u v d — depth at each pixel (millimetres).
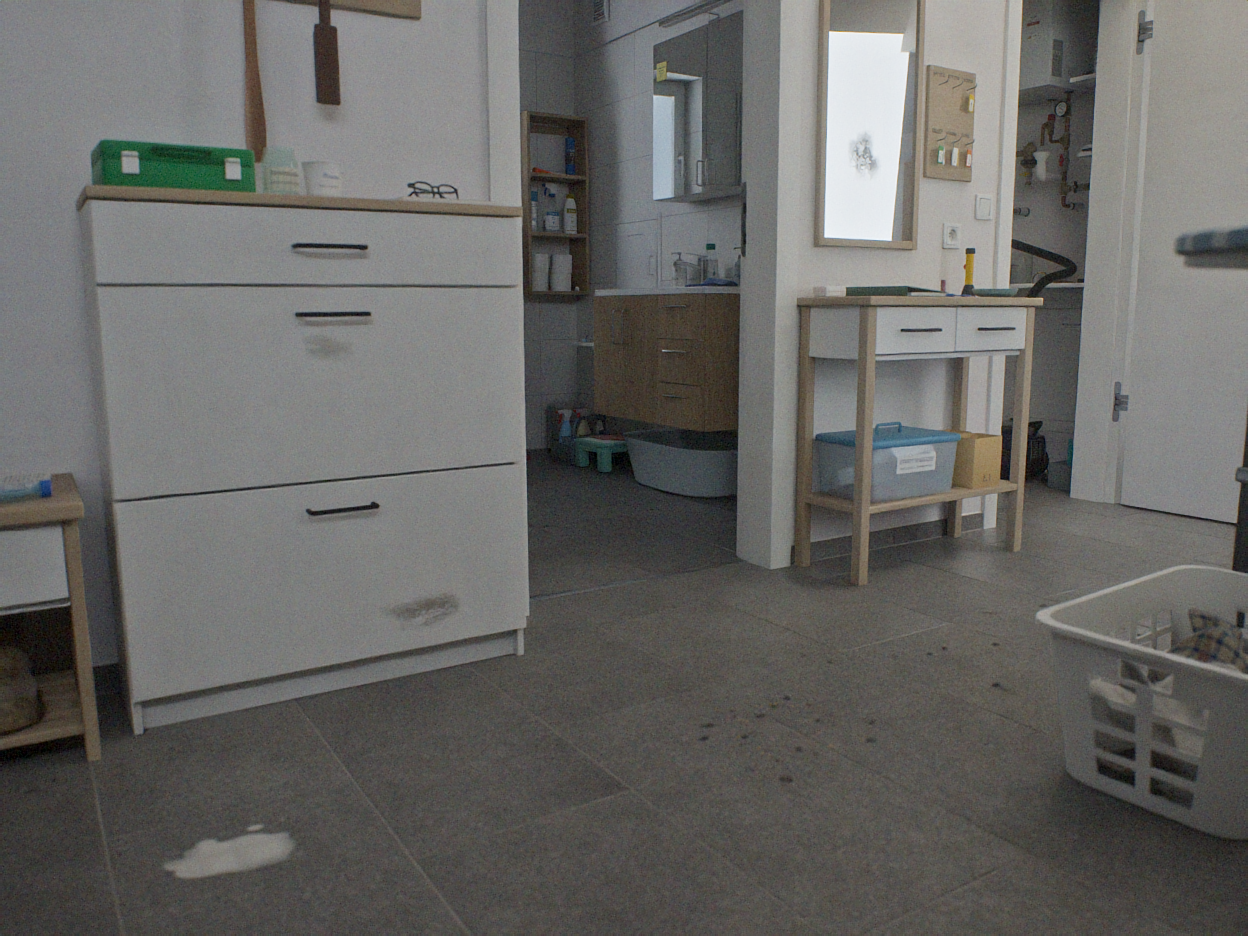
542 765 1657
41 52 1768
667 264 4629
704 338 3671
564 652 2204
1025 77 4093
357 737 1765
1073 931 1198
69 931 1201
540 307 5280
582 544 3212
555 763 1664
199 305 1716
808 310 2795
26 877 1316
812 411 2854
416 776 1617
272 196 1750
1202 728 1475
